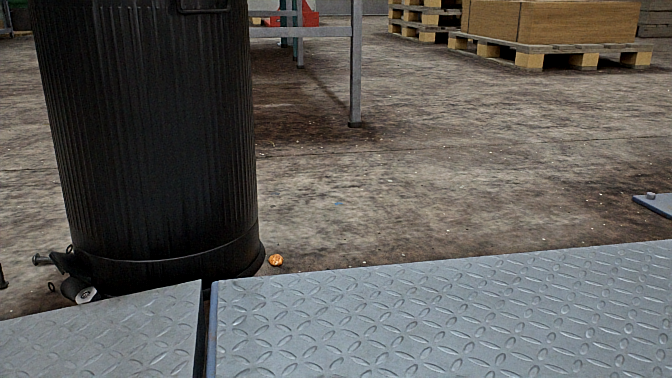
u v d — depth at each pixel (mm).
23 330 650
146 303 670
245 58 788
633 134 1736
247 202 841
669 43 4755
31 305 790
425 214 1113
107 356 579
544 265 741
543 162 1451
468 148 1580
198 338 618
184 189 743
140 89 681
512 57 3744
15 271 886
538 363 546
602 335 590
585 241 994
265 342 578
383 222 1074
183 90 702
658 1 5274
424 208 1144
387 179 1320
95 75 673
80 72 676
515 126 1837
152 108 692
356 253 948
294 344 575
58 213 1117
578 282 698
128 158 709
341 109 2098
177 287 697
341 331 597
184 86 701
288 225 1060
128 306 669
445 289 681
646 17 5323
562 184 1286
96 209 744
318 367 540
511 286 688
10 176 1339
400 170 1386
